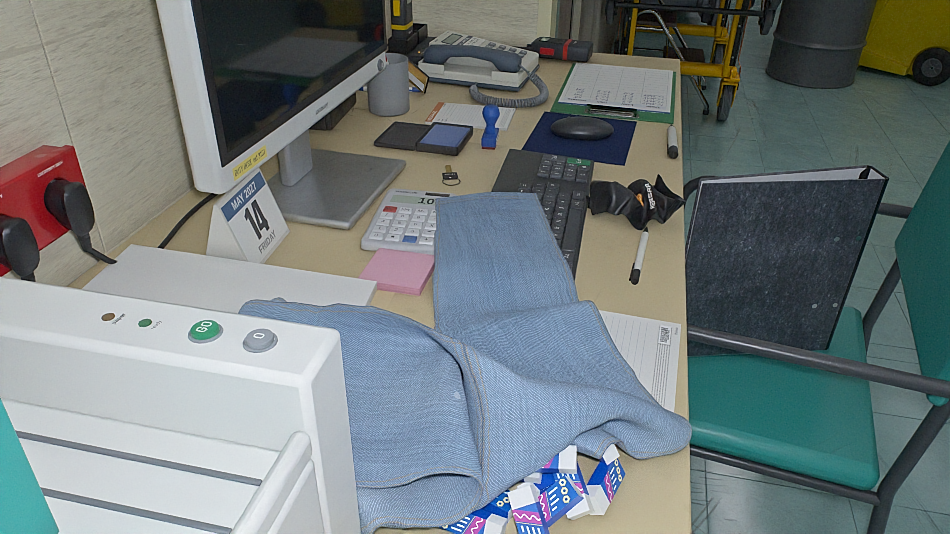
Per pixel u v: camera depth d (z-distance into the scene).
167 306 0.450
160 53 0.948
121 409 0.441
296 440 0.403
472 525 0.542
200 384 0.413
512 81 1.430
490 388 0.542
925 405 1.790
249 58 0.800
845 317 1.315
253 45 0.804
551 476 0.580
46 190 0.744
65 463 0.413
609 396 0.562
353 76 1.080
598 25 3.061
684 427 0.621
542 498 0.550
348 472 0.483
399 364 0.628
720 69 3.269
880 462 1.628
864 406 1.116
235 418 0.421
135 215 0.942
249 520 0.358
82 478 0.404
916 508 1.520
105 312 0.443
